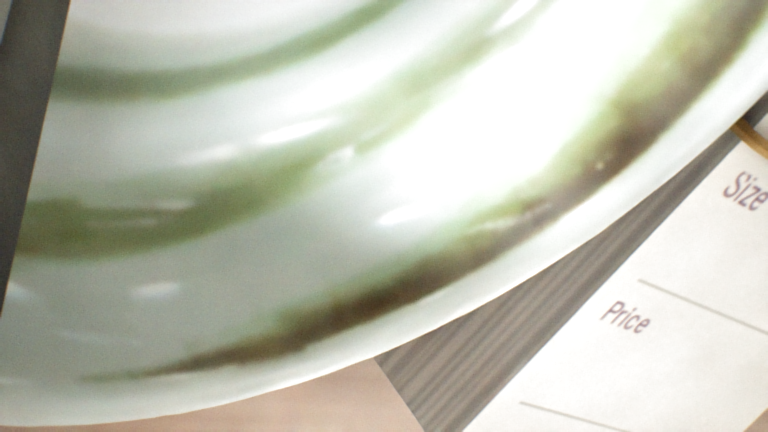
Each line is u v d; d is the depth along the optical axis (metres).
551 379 0.171
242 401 0.182
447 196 0.144
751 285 0.179
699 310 0.177
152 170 0.135
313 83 0.138
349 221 0.142
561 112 0.144
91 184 0.132
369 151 0.142
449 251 0.144
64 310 0.130
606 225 0.146
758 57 0.140
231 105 0.136
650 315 0.173
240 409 0.183
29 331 0.128
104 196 0.133
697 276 0.172
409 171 0.143
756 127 0.159
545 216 0.144
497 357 0.169
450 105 0.143
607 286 0.165
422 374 0.174
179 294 0.136
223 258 0.138
